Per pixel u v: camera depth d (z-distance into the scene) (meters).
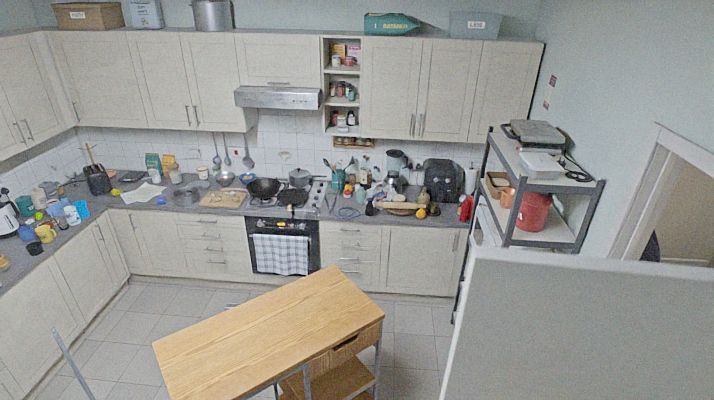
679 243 3.824
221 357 1.751
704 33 1.231
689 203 3.594
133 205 3.062
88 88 2.911
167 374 1.666
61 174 3.319
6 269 2.345
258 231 3.095
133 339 3.025
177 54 2.726
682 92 1.321
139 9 2.689
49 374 2.672
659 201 1.543
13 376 2.327
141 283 3.588
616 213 1.653
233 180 3.371
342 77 3.027
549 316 0.860
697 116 1.249
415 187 3.415
